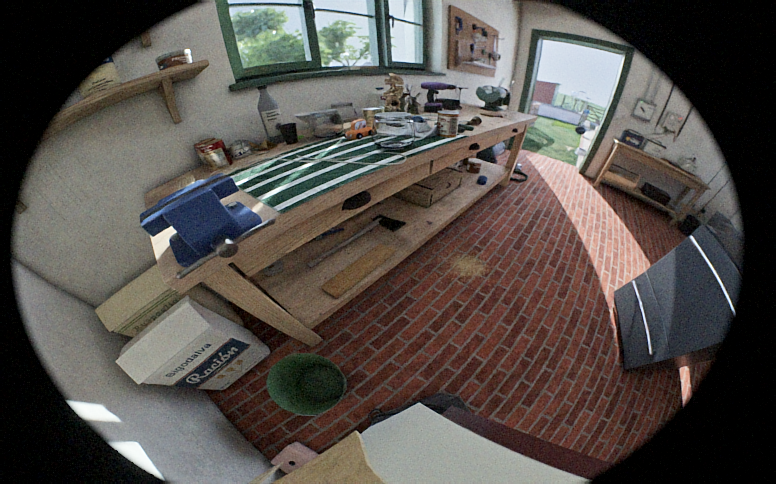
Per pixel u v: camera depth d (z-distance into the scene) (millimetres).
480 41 1110
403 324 1074
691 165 1050
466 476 91
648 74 799
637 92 1067
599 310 997
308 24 539
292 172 522
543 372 805
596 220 1611
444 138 688
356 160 550
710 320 321
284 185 471
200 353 595
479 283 1226
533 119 1298
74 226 406
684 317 458
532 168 2383
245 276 498
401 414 248
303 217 438
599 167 2109
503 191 1947
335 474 128
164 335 521
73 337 343
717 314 297
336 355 965
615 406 564
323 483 116
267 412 737
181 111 494
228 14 325
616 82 1185
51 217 321
